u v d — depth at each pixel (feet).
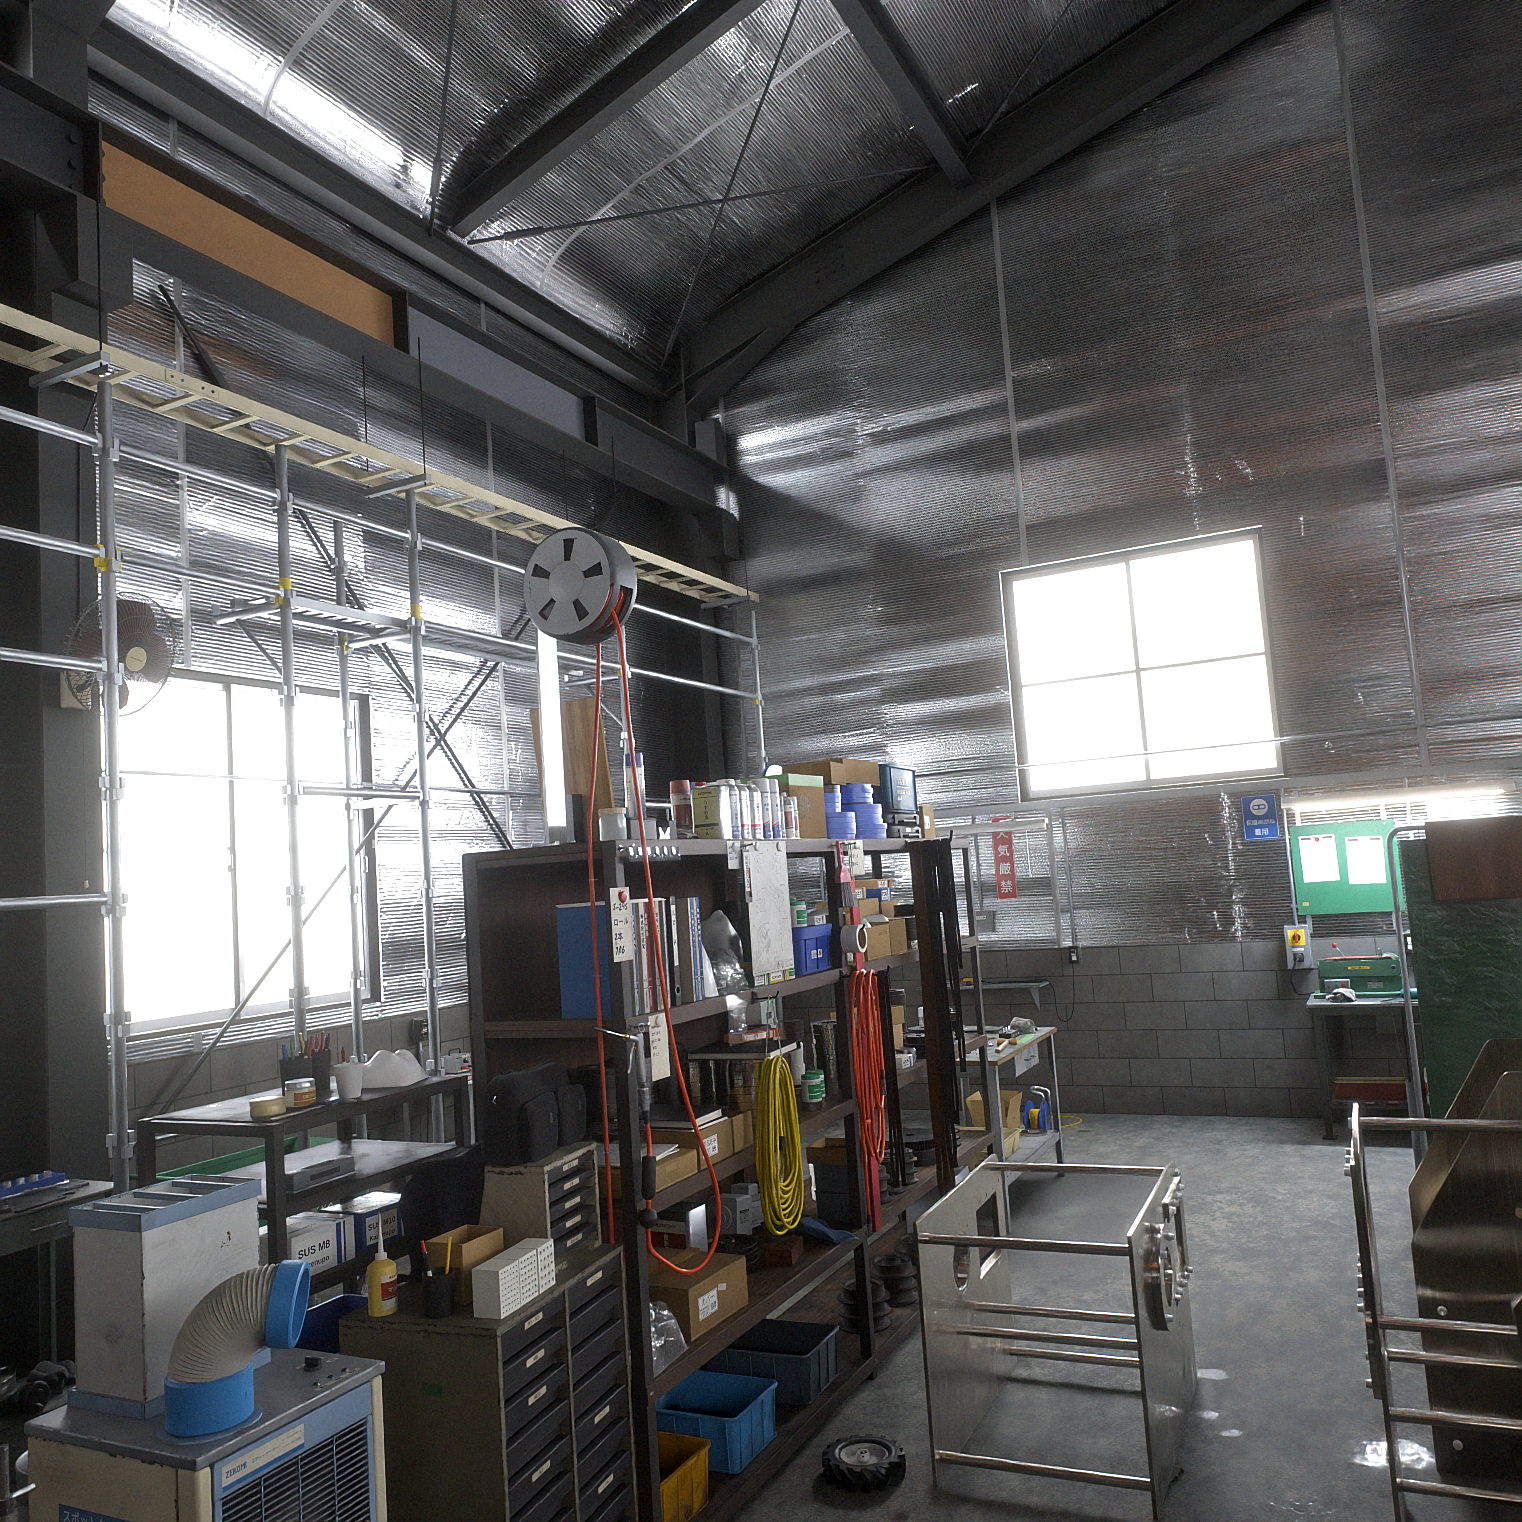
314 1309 11.253
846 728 32.726
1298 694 27.812
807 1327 14.592
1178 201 29.554
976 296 31.713
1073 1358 14.530
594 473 32.125
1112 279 30.168
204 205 19.606
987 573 31.208
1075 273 30.587
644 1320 10.714
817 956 14.873
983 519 31.327
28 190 16.962
